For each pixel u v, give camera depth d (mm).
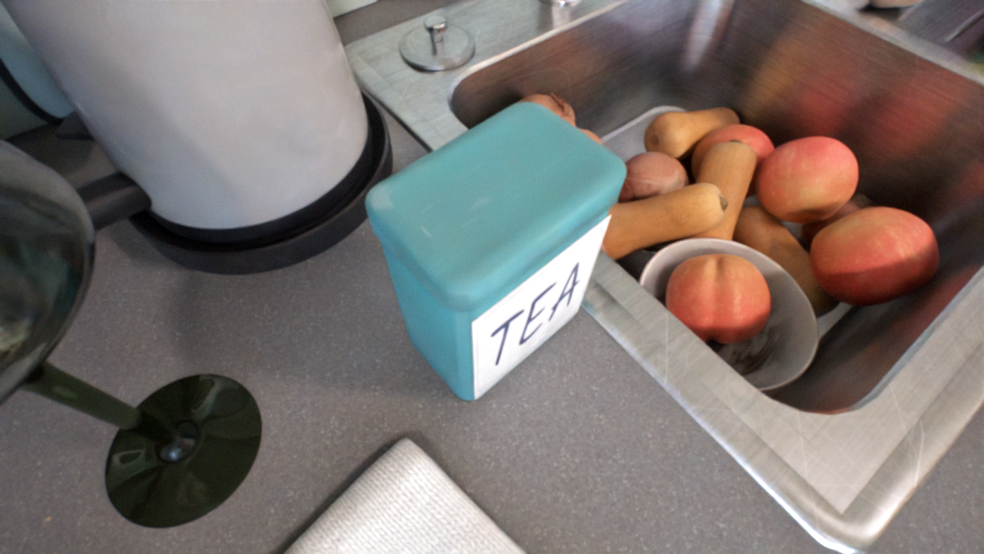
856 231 375
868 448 242
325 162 280
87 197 244
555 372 266
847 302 394
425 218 172
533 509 228
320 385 261
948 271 356
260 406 254
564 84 501
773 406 253
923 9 480
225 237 284
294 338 276
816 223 485
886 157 488
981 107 416
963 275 320
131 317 283
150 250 309
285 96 240
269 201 271
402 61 418
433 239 166
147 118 220
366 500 215
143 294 291
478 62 417
